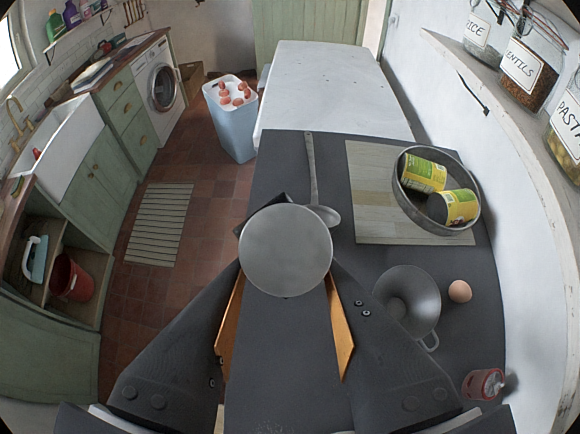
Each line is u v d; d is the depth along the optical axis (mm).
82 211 1031
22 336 445
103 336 1105
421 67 763
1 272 390
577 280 80
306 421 299
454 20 452
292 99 798
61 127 758
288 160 565
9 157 665
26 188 558
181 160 1805
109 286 1277
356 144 593
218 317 80
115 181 1330
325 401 317
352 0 1520
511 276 368
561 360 141
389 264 438
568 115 97
